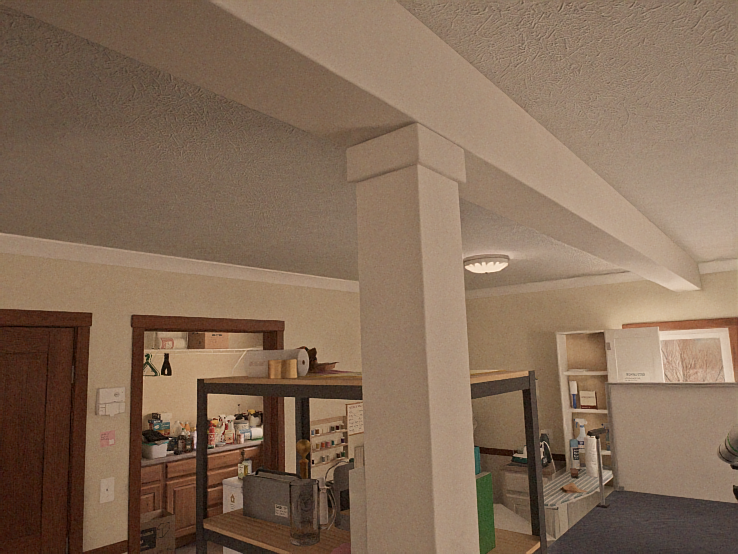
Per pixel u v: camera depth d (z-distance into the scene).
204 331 3.093
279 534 1.376
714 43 0.987
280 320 3.482
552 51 1.007
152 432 5.047
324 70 0.694
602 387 4.122
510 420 4.604
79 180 1.628
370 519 0.855
